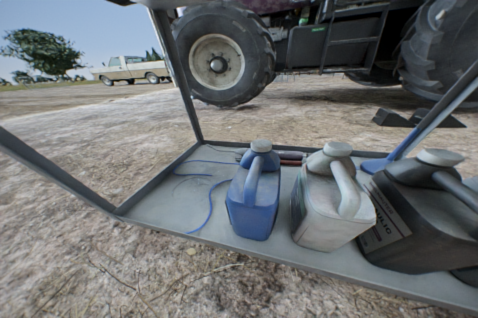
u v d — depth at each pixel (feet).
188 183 1.856
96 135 4.678
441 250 0.657
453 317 1.009
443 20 3.355
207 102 6.427
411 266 0.840
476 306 0.813
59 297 1.219
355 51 4.974
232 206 0.851
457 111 4.761
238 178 1.011
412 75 4.386
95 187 2.433
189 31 4.721
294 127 4.323
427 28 3.578
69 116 7.404
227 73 5.700
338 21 4.876
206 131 4.440
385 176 0.951
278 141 3.563
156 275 1.316
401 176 0.857
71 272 1.374
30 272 1.393
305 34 4.992
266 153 1.014
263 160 0.991
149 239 1.609
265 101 7.964
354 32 4.678
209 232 1.274
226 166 2.139
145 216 1.456
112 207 1.380
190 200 1.606
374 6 4.182
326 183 0.921
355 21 4.523
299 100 7.692
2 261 1.494
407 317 1.020
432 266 0.777
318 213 0.763
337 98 7.548
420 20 3.679
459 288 0.880
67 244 1.611
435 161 0.769
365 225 0.704
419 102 5.986
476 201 0.610
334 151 0.886
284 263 1.011
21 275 1.375
